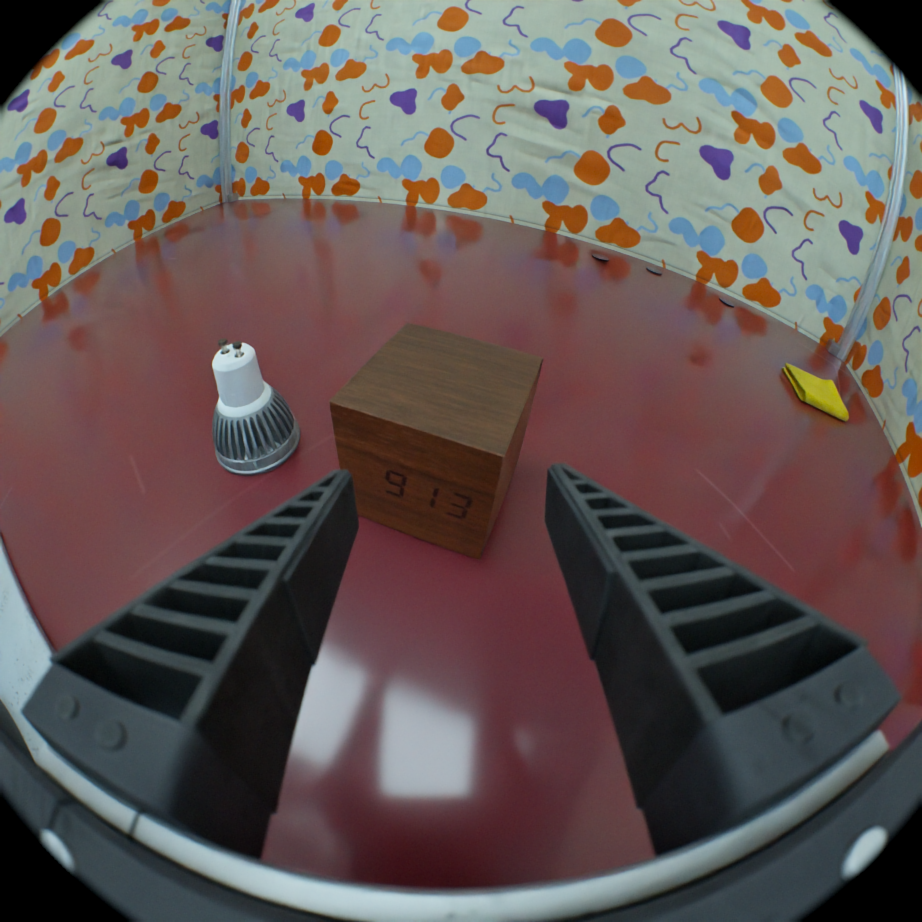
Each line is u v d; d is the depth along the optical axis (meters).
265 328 0.293
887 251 0.285
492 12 0.327
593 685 0.138
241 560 0.062
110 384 0.234
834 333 0.432
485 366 0.164
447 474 0.145
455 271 0.394
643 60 0.316
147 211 0.527
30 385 0.227
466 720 0.126
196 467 0.192
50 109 0.157
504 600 0.162
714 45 0.246
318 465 0.203
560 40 0.337
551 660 0.145
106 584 0.135
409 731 0.121
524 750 0.119
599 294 0.395
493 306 0.343
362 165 0.579
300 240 0.454
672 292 0.443
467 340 0.177
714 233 0.449
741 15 0.176
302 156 0.595
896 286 0.279
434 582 0.165
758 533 0.195
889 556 0.182
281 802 0.093
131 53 0.227
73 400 0.218
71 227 0.374
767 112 0.283
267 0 0.328
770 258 0.427
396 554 0.173
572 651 0.148
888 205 0.243
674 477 0.220
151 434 0.204
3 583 0.101
